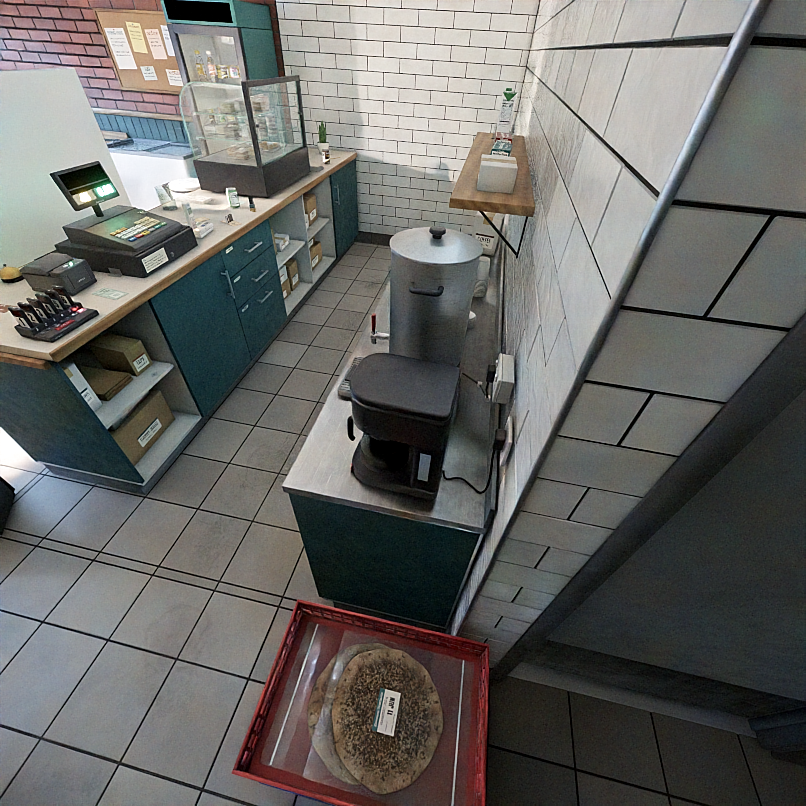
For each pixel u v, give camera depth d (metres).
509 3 3.031
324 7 3.266
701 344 0.411
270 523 1.885
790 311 0.371
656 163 0.358
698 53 0.315
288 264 3.266
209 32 3.029
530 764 1.290
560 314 0.620
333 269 4.005
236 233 2.219
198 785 1.218
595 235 0.509
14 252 1.933
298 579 1.696
